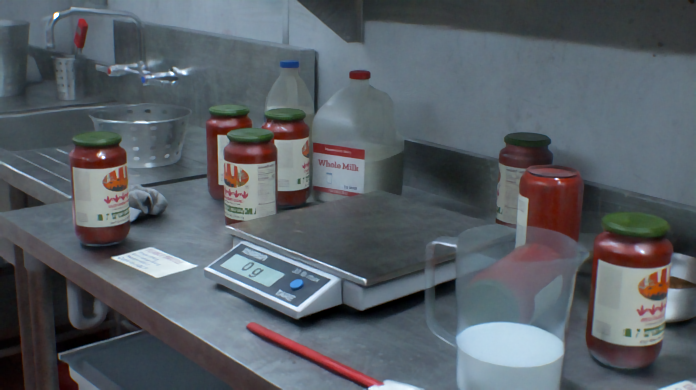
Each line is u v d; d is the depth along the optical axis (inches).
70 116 108.62
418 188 76.46
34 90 120.58
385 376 44.02
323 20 77.90
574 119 65.19
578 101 64.69
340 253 53.39
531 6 66.47
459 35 72.17
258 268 53.59
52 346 70.47
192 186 76.34
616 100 62.35
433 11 73.87
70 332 115.88
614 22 61.52
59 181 77.16
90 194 60.09
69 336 115.62
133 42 107.92
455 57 72.85
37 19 133.56
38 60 132.22
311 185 77.28
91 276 57.09
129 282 55.24
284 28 89.01
